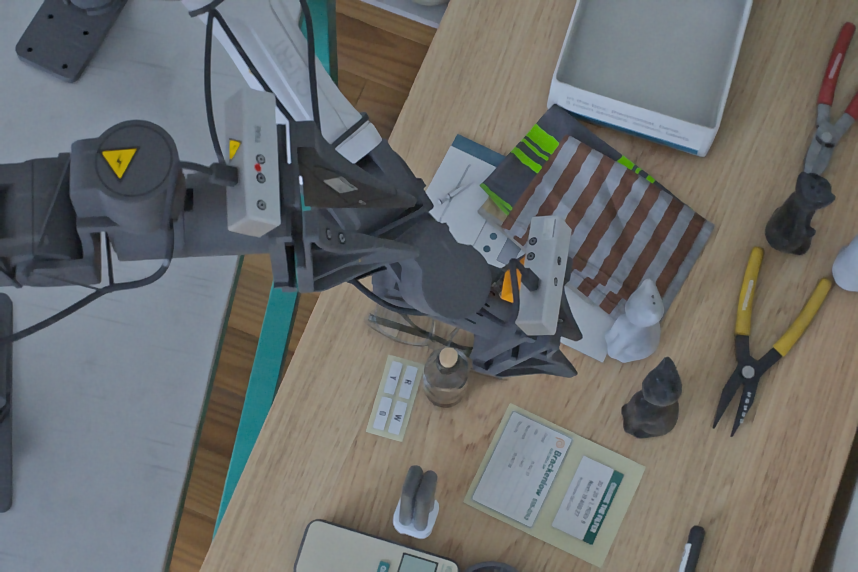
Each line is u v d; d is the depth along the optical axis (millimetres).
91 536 1507
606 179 1622
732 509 1538
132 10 1684
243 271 2410
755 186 1646
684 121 1600
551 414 1563
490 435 1554
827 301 1608
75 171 1090
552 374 1489
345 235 1168
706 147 1630
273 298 2177
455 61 1680
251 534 1517
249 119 1099
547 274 1339
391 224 1346
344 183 1198
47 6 1672
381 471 1540
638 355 1567
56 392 1550
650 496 1540
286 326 2165
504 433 1554
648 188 1619
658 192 1620
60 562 1498
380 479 1537
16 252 1136
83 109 1646
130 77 1659
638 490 1541
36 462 1528
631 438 1557
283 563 1509
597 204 1617
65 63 1651
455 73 1676
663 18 1701
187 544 2277
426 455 1546
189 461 1541
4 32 1672
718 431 1562
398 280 1346
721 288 1609
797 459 1555
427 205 1380
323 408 1558
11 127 1637
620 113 1622
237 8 1283
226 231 1155
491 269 1405
